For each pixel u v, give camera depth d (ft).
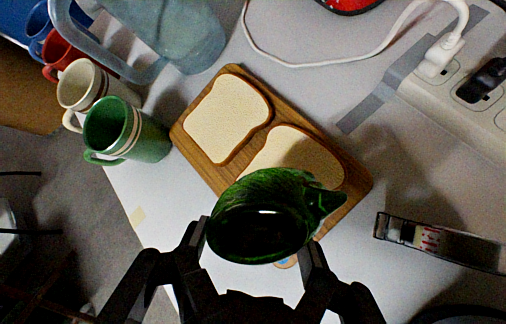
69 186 5.078
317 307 0.365
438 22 0.883
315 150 0.851
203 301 0.342
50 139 5.662
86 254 4.513
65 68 1.241
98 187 4.758
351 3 0.926
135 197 1.238
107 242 4.386
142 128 1.012
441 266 0.739
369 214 0.838
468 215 0.741
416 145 0.829
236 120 0.994
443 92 0.736
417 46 0.787
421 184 0.801
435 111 0.772
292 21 1.110
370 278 0.800
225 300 0.371
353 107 0.932
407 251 0.778
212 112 1.046
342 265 0.837
